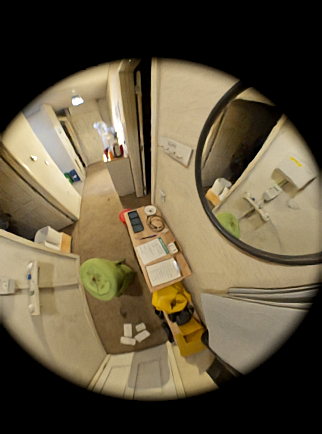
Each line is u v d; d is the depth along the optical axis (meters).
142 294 1.131
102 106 1.474
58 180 1.216
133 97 0.457
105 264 0.647
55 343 0.294
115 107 0.796
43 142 1.130
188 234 0.502
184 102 0.142
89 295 1.079
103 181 2.360
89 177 2.546
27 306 0.302
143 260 0.616
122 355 0.635
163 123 0.279
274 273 0.115
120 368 0.419
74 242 1.483
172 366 0.383
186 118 0.180
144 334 0.845
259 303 0.099
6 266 0.275
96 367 0.374
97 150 2.775
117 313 0.985
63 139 1.310
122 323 0.917
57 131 1.030
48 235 0.972
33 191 0.751
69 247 1.377
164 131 0.306
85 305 0.956
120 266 0.894
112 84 0.435
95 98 1.127
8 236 0.345
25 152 0.465
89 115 1.547
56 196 1.139
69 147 1.625
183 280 0.865
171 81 0.104
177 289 0.660
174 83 0.105
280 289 0.086
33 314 0.298
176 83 0.102
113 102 0.791
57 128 1.005
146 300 1.091
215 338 0.166
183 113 0.175
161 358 0.525
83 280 0.540
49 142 1.230
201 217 0.350
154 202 0.905
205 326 0.580
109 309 1.006
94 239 1.520
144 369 0.402
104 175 2.531
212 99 0.085
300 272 0.058
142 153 1.142
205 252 0.394
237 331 0.115
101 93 0.926
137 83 0.324
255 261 0.167
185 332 0.482
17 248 0.418
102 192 2.115
